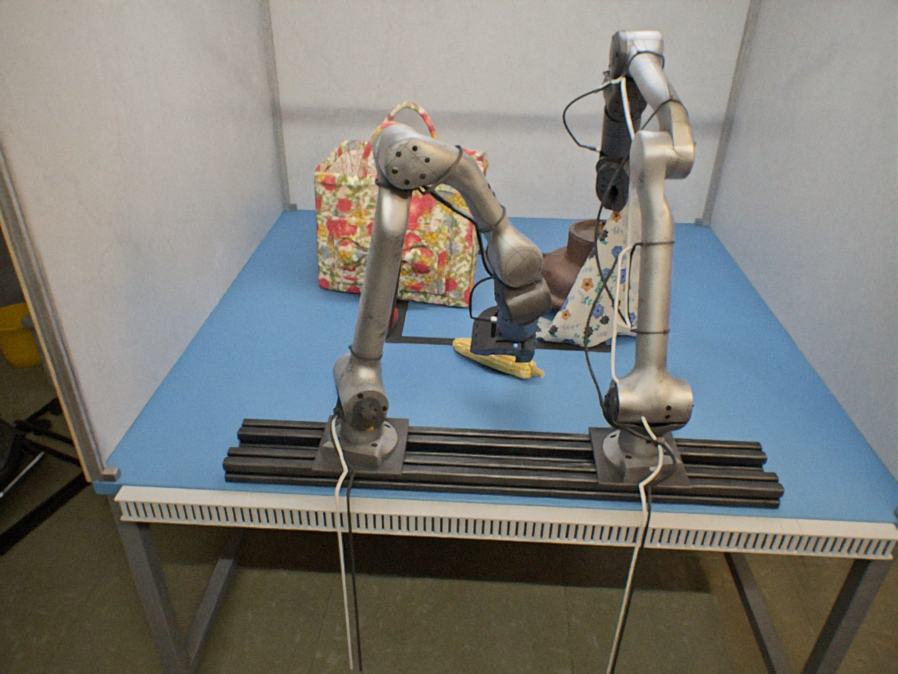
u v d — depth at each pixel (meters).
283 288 1.618
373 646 1.650
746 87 1.767
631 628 1.705
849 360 1.237
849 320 1.242
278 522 1.037
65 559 1.856
